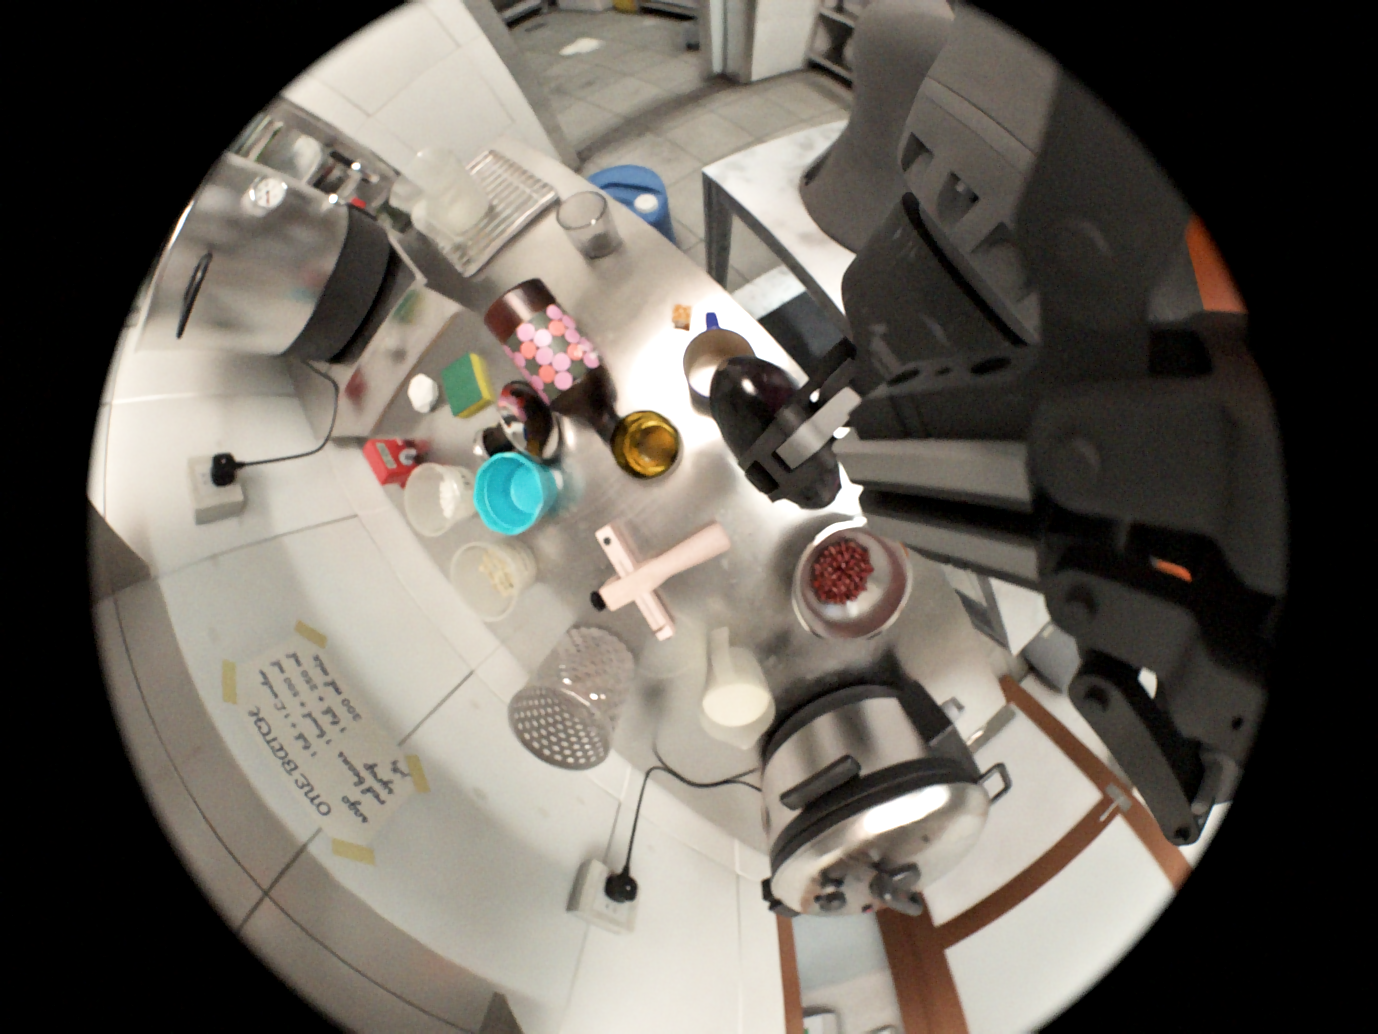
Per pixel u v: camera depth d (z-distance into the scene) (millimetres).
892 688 529
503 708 486
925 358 93
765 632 543
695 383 476
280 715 190
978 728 567
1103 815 450
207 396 199
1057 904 352
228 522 218
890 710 460
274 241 129
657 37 795
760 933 435
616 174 777
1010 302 56
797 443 124
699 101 963
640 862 440
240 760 117
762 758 589
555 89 931
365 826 198
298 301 219
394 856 200
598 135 1030
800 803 374
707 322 388
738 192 421
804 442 123
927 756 357
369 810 215
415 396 465
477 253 447
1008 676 1381
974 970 365
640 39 801
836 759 374
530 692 469
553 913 277
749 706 475
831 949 924
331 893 110
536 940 229
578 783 489
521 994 151
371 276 310
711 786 602
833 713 492
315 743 211
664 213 852
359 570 406
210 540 183
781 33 546
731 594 535
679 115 992
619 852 431
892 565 479
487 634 567
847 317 111
